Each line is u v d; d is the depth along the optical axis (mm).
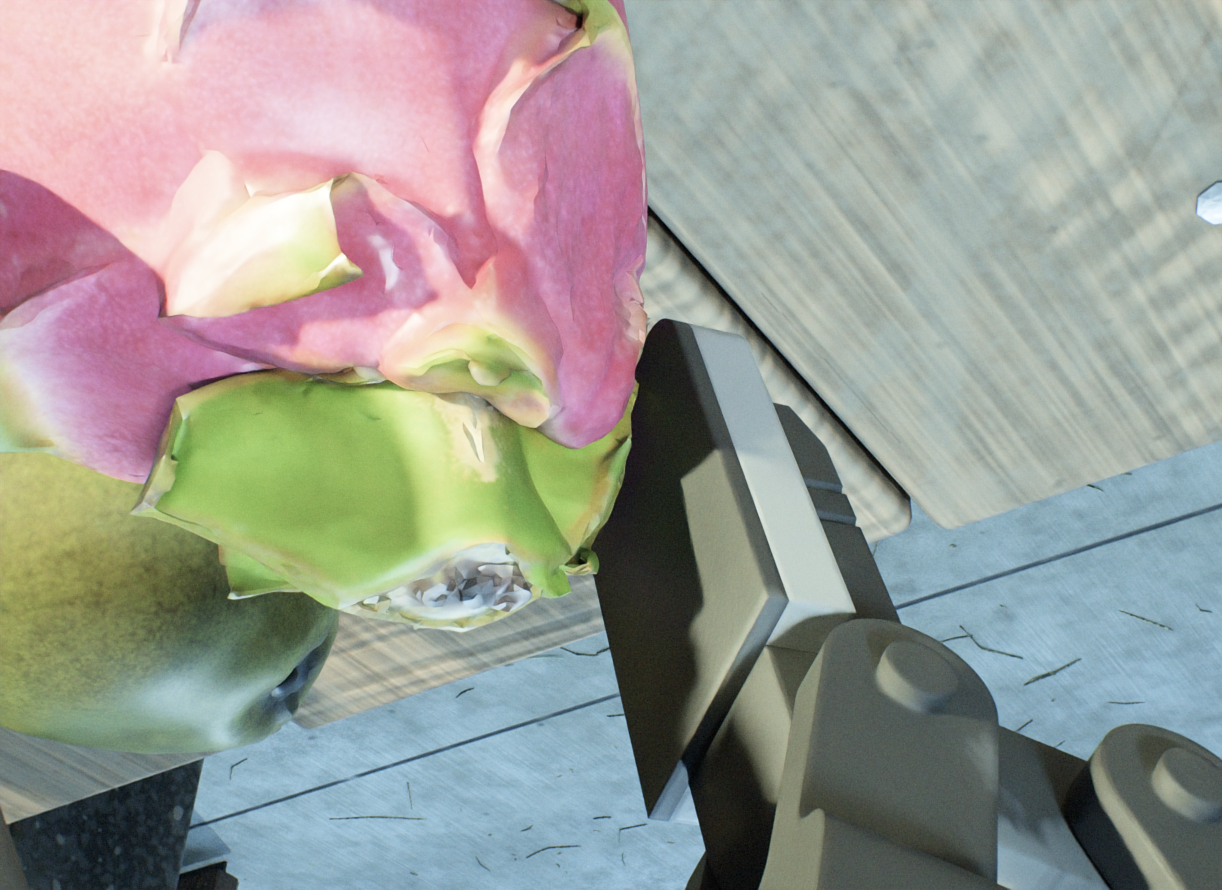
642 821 2262
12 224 127
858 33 210
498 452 121
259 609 216
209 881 2367
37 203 125
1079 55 211
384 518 117
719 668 117
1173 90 215
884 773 101
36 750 362
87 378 132
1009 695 1979
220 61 118
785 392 264
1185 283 241
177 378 128
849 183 229
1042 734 2045
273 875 2438
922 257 239
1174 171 225
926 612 1853
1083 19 207
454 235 121
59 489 204
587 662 1959
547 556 119
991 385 259
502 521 116
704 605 122
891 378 259
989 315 248
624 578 138
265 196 119
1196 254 237
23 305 125
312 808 2271
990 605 1837
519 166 122
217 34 118
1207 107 217
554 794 2213
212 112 119
